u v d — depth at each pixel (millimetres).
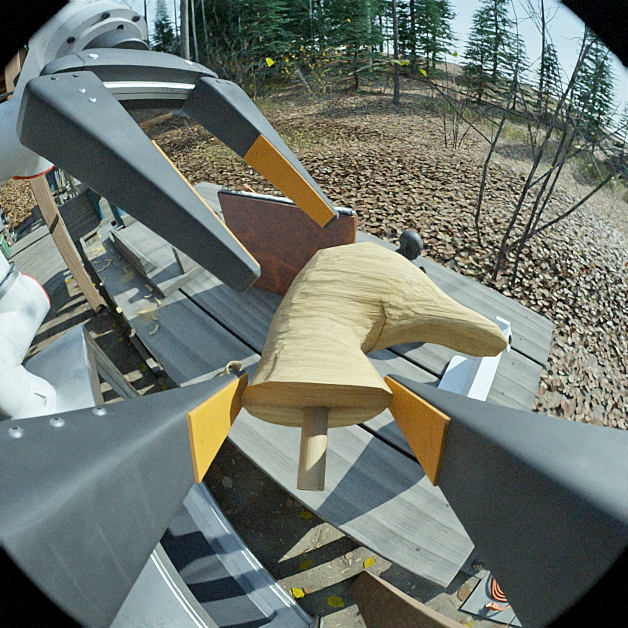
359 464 305
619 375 1293
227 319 469
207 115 151
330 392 96
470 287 495
